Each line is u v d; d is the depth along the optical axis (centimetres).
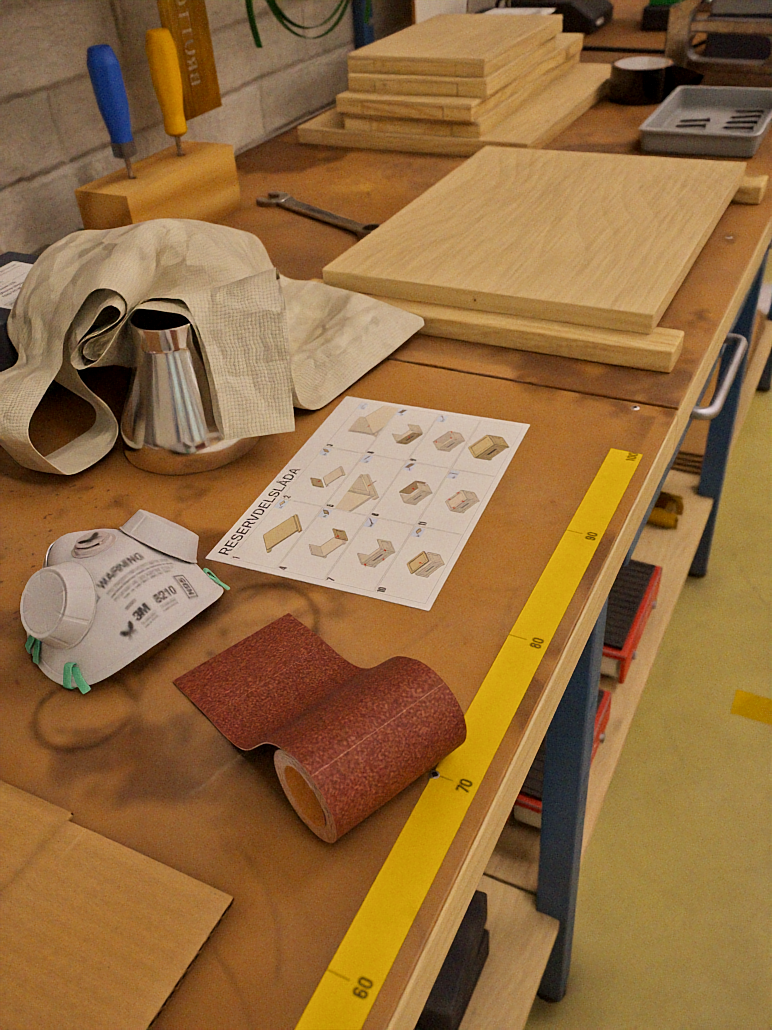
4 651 51.5
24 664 50.5
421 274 81.2
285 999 35.2
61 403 74.2
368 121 125.5
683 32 140.8
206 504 61.6
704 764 150.3
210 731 45.9
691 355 74.0
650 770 150.0
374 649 49.7
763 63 136.6
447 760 43.5
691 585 184.8
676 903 131.8
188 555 51.5
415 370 75.0
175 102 100.4
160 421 63.1
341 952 36.5
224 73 123.8
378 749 39.2
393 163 121.3
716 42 151.6
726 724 156.5
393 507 59.9
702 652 170.0
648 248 82.6
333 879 39.0
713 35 151.2
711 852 137.8
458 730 41.4
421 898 38.0
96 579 48.3
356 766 38.6
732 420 163.7
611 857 138.0
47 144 100.4
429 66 120.6
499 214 92.2
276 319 62.0
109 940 36.8
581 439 65.2
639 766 150.7
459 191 98.6
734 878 134.3
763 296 270.9
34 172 99.7
